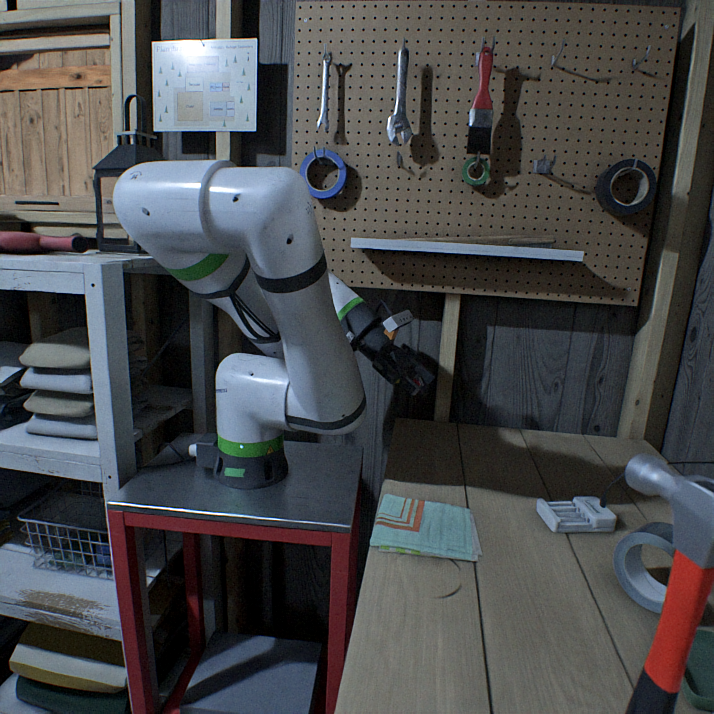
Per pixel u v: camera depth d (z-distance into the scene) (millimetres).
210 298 806
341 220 1198
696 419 1139
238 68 1167
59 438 1013
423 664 538
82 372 986
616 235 1116
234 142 1243
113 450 931
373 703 487
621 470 1043
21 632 1336
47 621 1072
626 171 1038
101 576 1171
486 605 634
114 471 942
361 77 1115
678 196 1098
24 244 992
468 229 1161
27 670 1164
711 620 611
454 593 653
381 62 1101
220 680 1127
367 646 560
